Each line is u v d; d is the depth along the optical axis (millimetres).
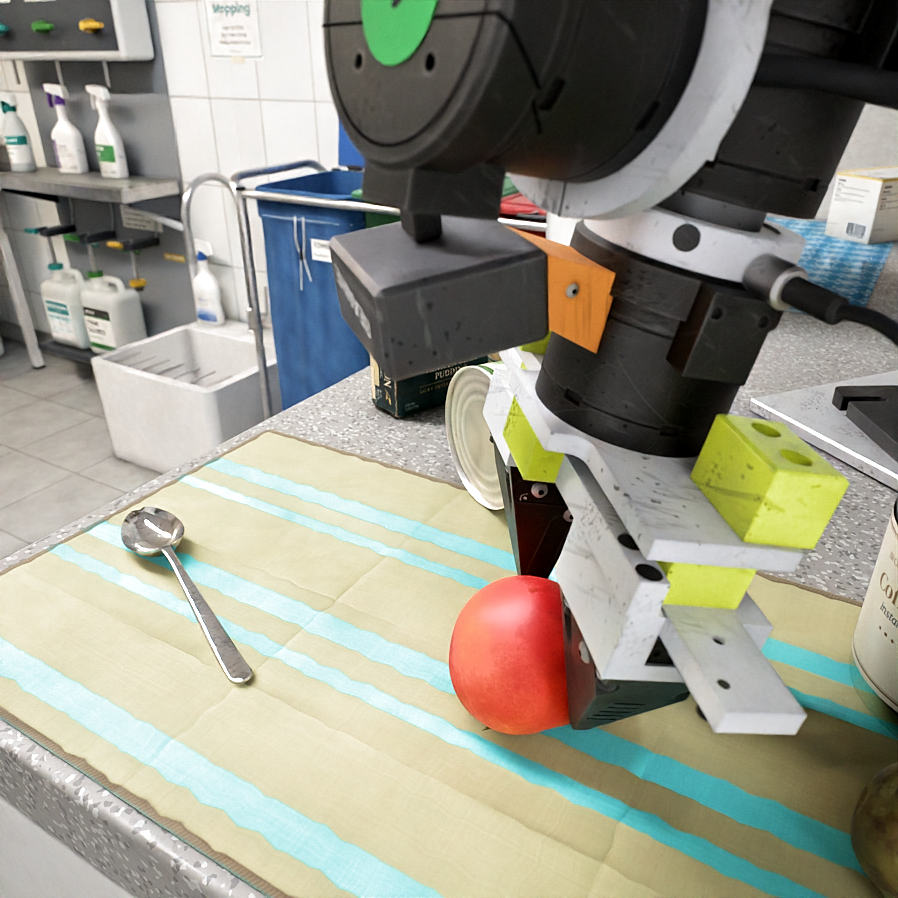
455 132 132
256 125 2259
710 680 169
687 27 142
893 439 446
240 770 268
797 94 173
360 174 2018
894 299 756
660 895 227
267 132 2249
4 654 320
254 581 362
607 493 202
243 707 293
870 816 213
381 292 168
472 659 264
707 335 190
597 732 281
